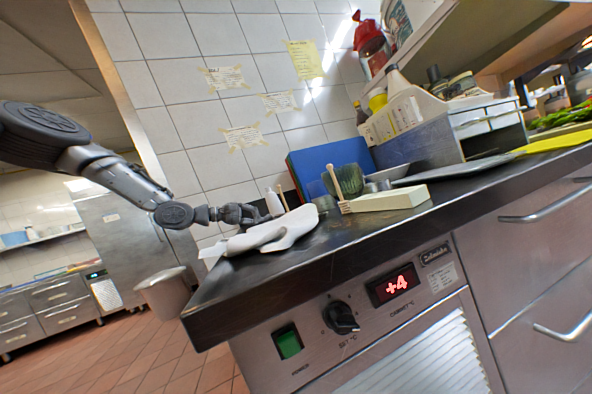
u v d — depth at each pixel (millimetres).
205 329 131
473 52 828
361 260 169
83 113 1876
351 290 216
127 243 2100
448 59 823
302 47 828
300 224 294
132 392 1058
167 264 2203
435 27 542
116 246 2071
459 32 652
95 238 2021
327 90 856
